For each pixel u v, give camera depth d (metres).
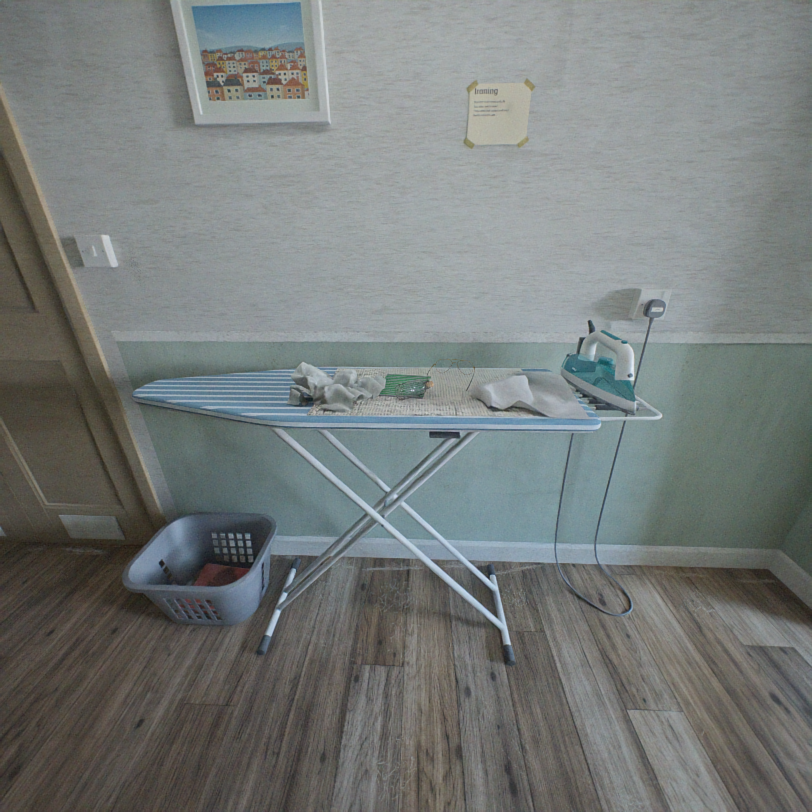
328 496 1.395
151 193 0.976
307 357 1.156
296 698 1.037
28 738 0.957
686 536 1.402
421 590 1.359
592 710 1.005
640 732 0.959
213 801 0.846
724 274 0.999
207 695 1.046
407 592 1.352
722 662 1.118
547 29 0.802
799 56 0.803
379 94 0.864
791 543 1.362
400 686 1.063
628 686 1.059
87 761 0.913
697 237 0.963
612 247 0.983
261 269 1.047
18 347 1.191
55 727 0.979
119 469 1.390
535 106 0.861
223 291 1.079
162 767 0.902
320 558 1.244
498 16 0.797
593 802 0.840
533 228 0.971
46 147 0.941
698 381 1.133
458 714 1.000
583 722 0.980
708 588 1.358
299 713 1.004
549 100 0.855
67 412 1.303
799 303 1.023
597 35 0.803
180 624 1.243
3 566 1.476
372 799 0.847
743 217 0.939
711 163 0.893
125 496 1.448
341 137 0.904
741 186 0.911
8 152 0.936
